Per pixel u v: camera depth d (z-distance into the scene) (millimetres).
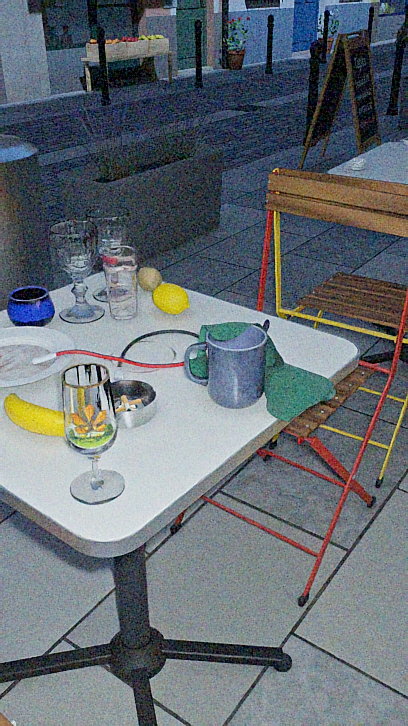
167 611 1562
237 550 1728
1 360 1075
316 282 3280
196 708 1354
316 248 3703
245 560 1698
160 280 1312
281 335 1156
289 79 10227
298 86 9528
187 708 1355
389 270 3410
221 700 1369
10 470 838
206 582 1637
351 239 3828
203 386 1010
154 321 1207
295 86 9531
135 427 918
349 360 1078
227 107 7965
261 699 1370
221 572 1664
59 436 893
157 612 1560
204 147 3922
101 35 7774
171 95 8852
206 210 3888
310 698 1372
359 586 1624
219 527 1802
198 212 3828
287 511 1855
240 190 4758
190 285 3258
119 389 974
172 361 1078
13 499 800
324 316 2943
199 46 9240
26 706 1362
